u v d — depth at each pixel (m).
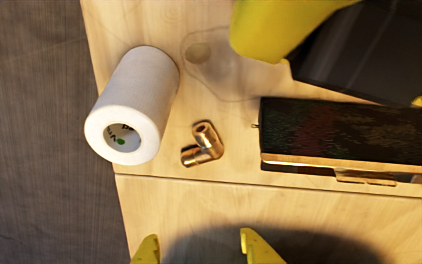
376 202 0.325
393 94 0.084
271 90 0.260
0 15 1.207
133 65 0.223
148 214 0.365
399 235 0.352
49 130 1.520
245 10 0.069
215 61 0.249
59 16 1.192
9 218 1.957
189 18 0.231
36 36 1.245
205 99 0.270
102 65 0.259
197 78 0.259
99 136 0.202
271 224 0.358
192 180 0.330
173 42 0.243
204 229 0.373
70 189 1.756
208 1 0.223
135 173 0.328
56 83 1.364
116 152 0.208
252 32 0.071
